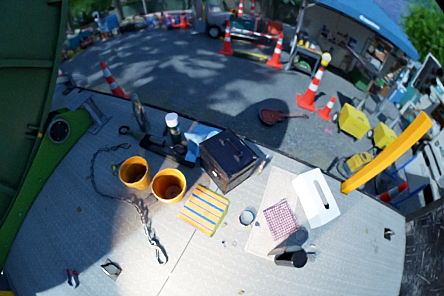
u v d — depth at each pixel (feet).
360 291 1.245
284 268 1.740
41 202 2.230
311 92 7.554
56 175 2.582
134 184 2.053
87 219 2.137
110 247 1.928
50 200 2.271
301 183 2.176
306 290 1.506
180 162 2.597
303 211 2.164
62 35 1.650
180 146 2.759
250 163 1.974
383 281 1.168
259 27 13.152
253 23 12.385
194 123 3.174
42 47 1.512
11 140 1.631
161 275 1.760
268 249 1.903
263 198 2.311
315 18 10.881
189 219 2.176
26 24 0.937
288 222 2.072
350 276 1.455
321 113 7.974
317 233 1.950
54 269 1.580
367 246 1.650
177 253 1.932
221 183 2.199
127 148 2.889
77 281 1.557
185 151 2.688
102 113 3.403
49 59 1.788
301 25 12.569
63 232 1.969
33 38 1.236
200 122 3.155
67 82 4.547
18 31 0.877
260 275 1.724
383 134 5.640
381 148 6.136
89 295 1.468
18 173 1.925
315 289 1.486
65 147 2.769
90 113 2.950
